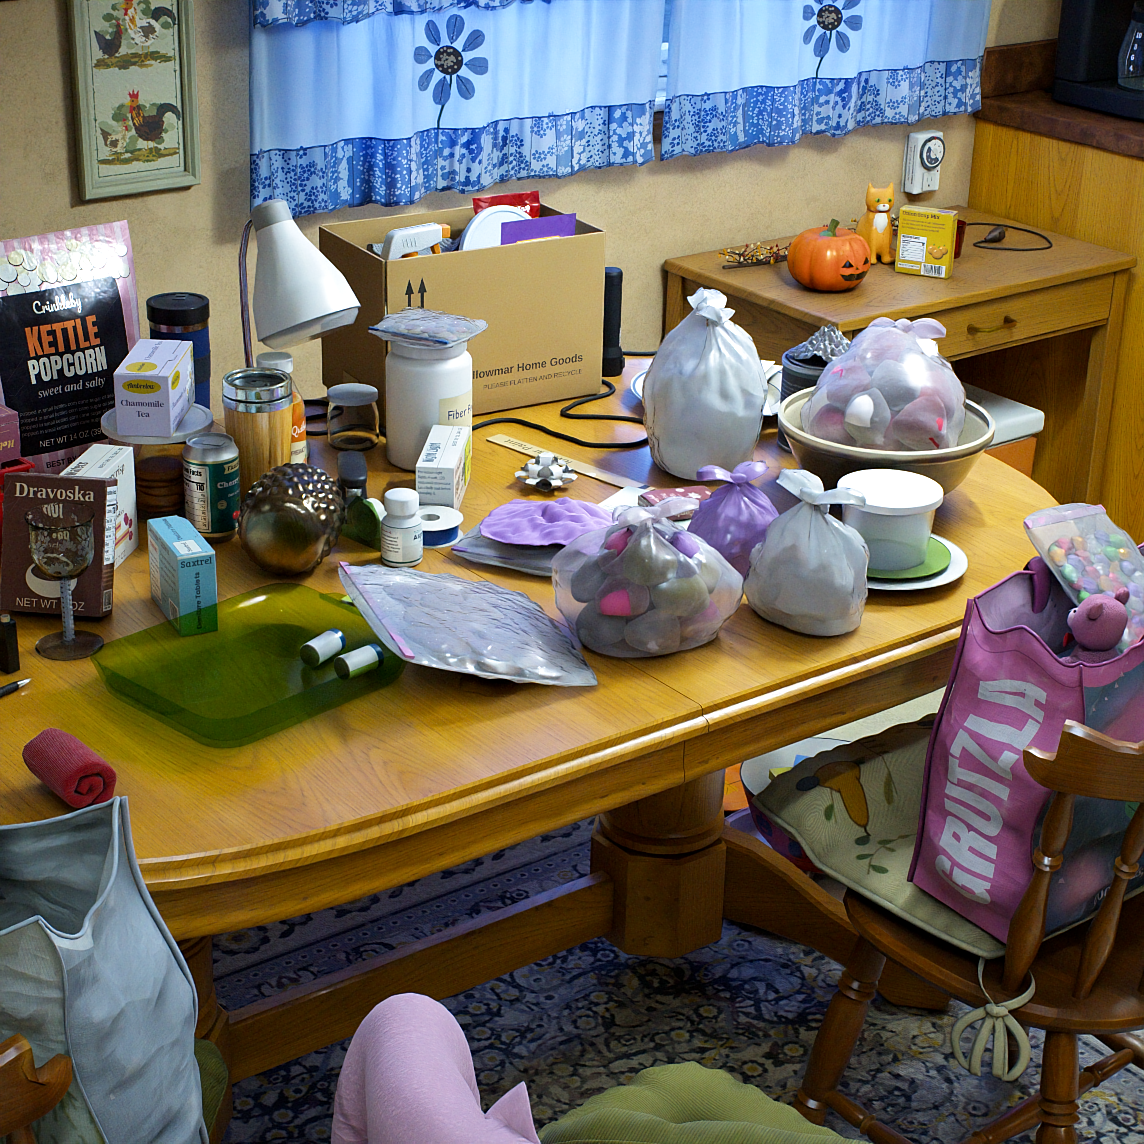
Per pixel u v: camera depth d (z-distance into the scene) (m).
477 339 2.994
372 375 2.973
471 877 3.367
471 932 2.885
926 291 3.911
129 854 1.775
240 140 3.461
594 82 3.795
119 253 2.794
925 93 4.306
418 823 2.046
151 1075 1.755
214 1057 2.079
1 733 2.156
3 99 3.201
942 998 3.057
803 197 4.254
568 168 3.790
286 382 2.618
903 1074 2.936
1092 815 2.303
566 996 3.083
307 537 2.469
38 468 2.753
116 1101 1.726
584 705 2.242
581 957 3.173
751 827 3.483
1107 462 4.400
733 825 3.454
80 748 2.019
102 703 2.220
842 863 2.506
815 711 2.400
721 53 3.921
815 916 3.044
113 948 1.737
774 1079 2.919
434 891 3.328
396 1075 1.552
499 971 2.938
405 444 2.825
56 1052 1.687
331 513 2.499
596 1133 1.484
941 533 2.690
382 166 3.559
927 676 2.503
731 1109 2.028
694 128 3.951
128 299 2.798
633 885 2.996
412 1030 1.607
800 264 3.856
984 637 2.304
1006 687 2.269
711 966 3.160
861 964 2.530
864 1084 2.913
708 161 4.074
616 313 3.181
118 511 2.519
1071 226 4.337
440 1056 1.584
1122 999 2.324
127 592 2.471
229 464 2.569
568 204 3.906
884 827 2.572
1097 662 2.258
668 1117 2.023
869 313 3.777
